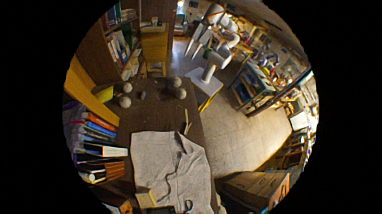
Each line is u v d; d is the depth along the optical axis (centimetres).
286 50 176.2
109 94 42.5
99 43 21.8
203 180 33.3
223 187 85.7
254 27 289.4
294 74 177.1
